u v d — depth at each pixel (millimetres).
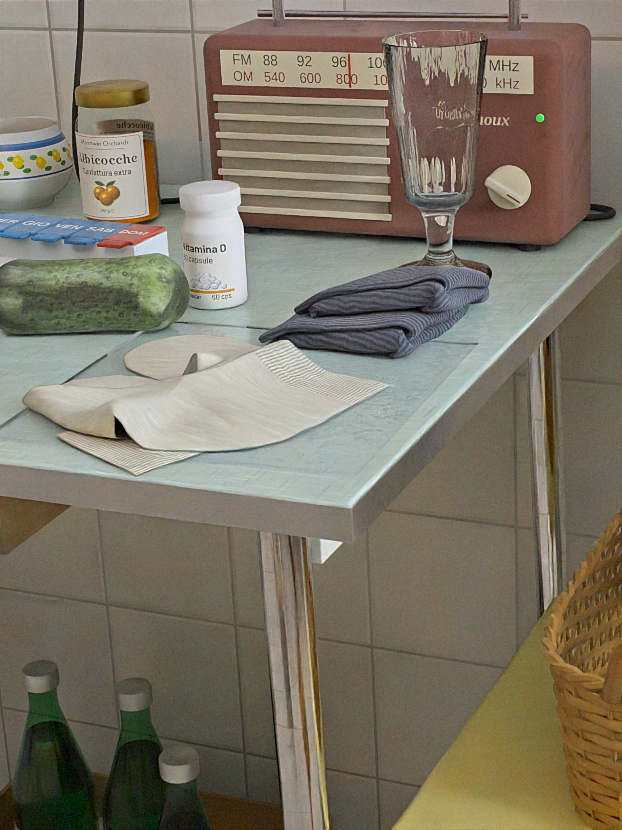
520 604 1700
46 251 1427
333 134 1430
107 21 1665
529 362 1522
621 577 1351
